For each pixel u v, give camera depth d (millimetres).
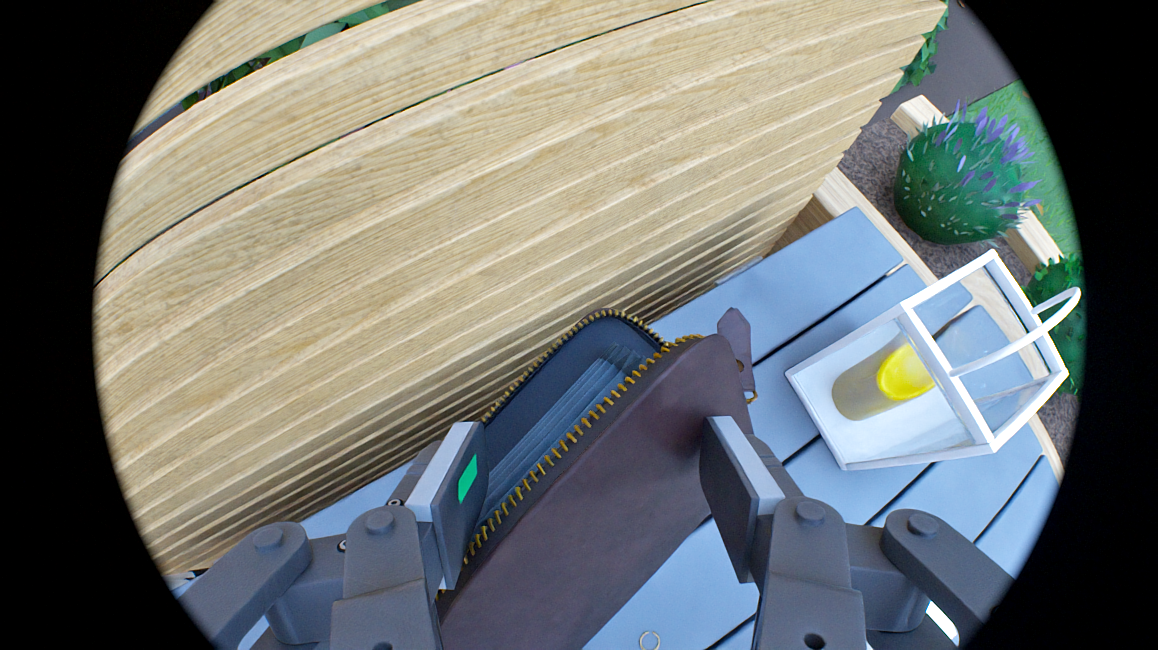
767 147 508
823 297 543
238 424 397
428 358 501
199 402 324
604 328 165
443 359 526
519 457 138
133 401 270
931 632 64
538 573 101
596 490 100
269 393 374
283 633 64
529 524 92
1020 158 631
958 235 733
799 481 461
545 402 160
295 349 345
